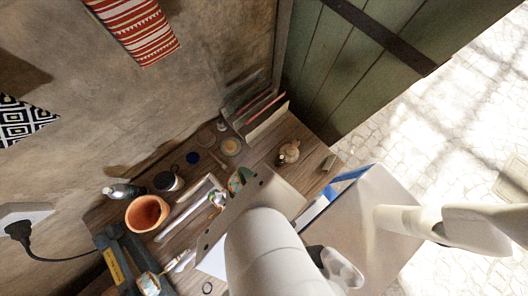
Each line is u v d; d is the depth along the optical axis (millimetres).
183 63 428
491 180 1515
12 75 247
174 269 506
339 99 602
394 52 379
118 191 481
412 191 1450
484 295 1236
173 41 301
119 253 477
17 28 221
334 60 515
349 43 446
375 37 389
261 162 658
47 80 277
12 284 580
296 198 198
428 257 1296
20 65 246
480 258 1310
